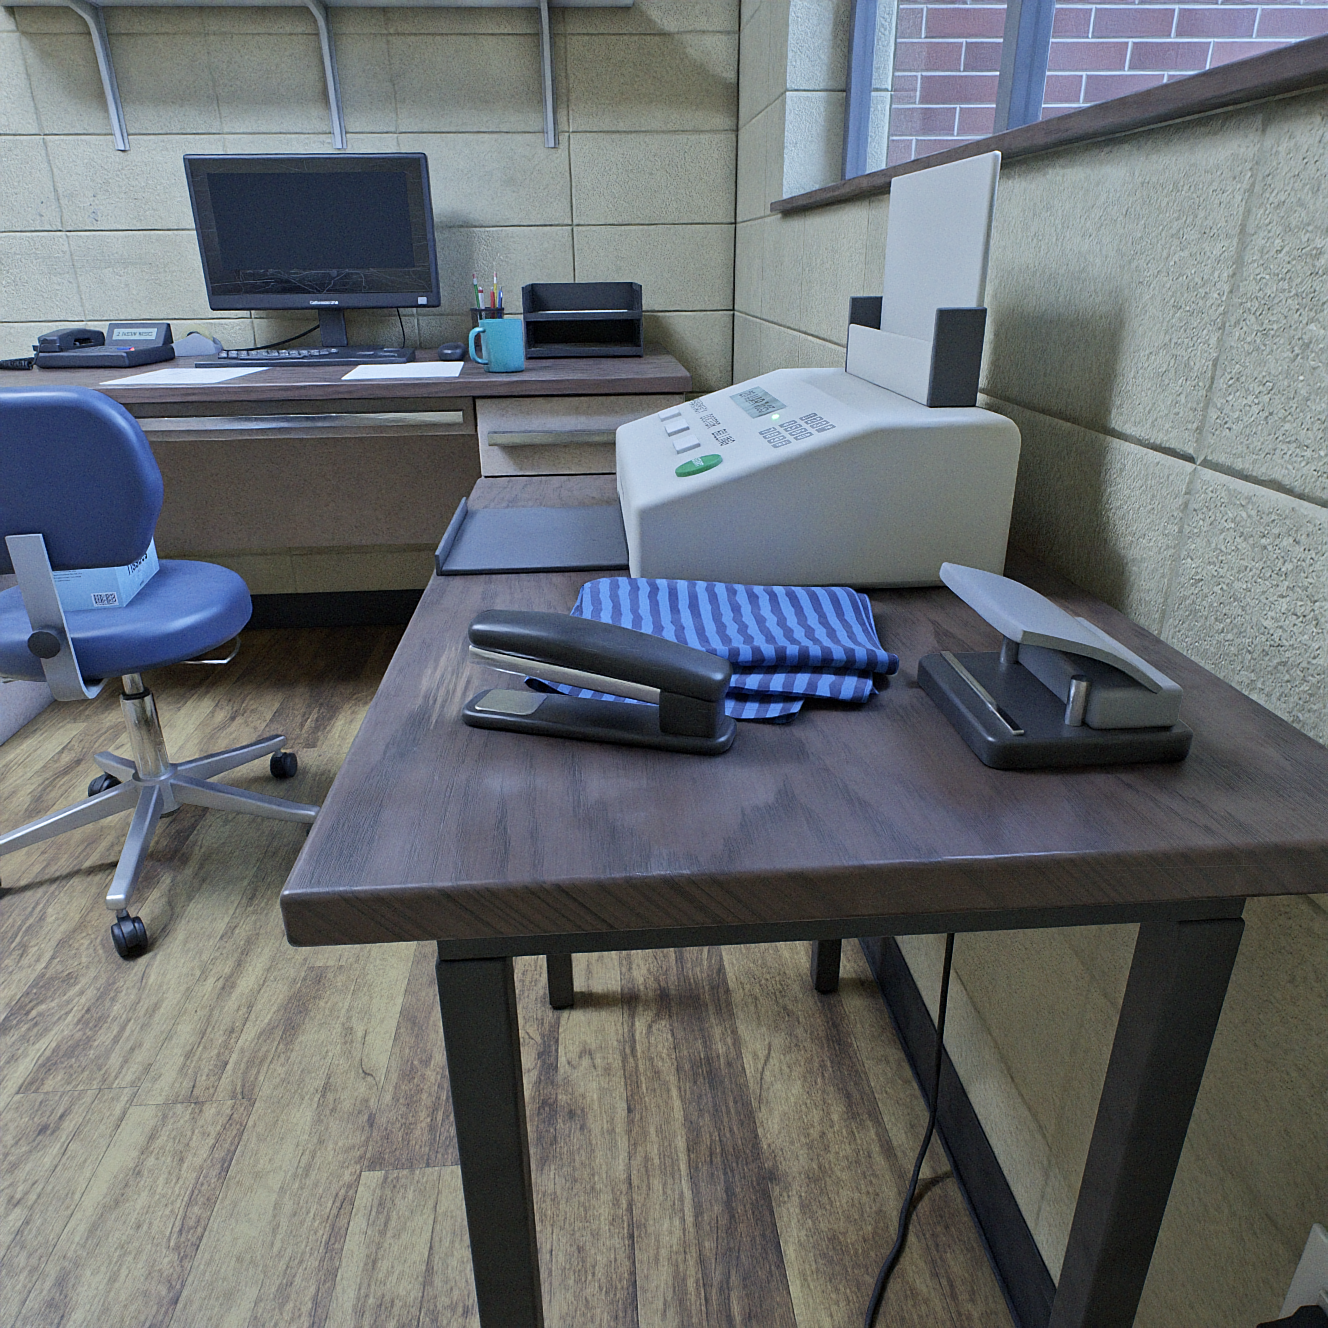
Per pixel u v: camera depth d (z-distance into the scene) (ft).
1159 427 2.148
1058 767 1.537
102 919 4.989
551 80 7.355
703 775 1.528
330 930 1.275
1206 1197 2.083
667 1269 3.223
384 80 7.325
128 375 6.293
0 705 6.827
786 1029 4.218
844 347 4.730
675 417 3.054
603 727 1.630
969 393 2.342
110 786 6.004
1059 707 1.620
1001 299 2.935
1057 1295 2.075
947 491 2.265
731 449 2.397
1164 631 2.158
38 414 3.866
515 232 7.794
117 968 4.639
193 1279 3.212
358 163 7.108
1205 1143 2.079
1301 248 1.705
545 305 7.833
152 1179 3.565
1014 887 1.323
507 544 2.716
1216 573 1.971
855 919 1.530
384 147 7.498
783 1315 3.079
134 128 7.338
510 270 7.902
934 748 1.602
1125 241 2.255
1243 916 1.927
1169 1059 1.688
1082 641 1.467
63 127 7.304
